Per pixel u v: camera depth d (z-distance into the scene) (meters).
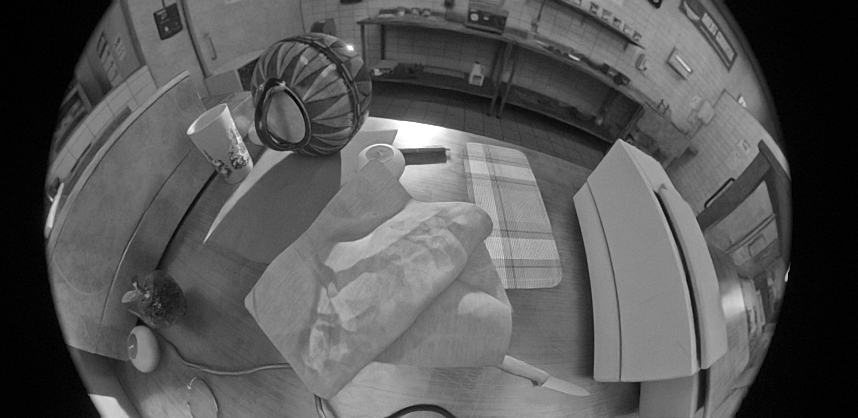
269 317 0.192
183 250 0.218
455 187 0.320
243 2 0.924
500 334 0.170
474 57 2.155
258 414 0.129
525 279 0.243
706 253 0.091
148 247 0.163
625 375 0.114
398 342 0.190
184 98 0.180
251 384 0.147
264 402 0.139
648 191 0.149
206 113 0.224
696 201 1.560
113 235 0.095
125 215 0.117
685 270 0.119
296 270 0.222
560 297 0.232
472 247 0.221
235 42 1.126
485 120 2.100
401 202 0.291
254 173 0.312
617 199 0.200
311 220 0.270
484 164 0.352
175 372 0.118
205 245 0.230
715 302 0.061
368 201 0.269
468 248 0.214
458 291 0.198
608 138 1.893
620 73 1.471
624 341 0.136
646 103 1.431
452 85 2.012
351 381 0.171
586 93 2.044
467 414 0.157
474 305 0.187
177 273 0.196
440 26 1.450
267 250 0.239
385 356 0.187
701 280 0.075
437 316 0.190
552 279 0.243
